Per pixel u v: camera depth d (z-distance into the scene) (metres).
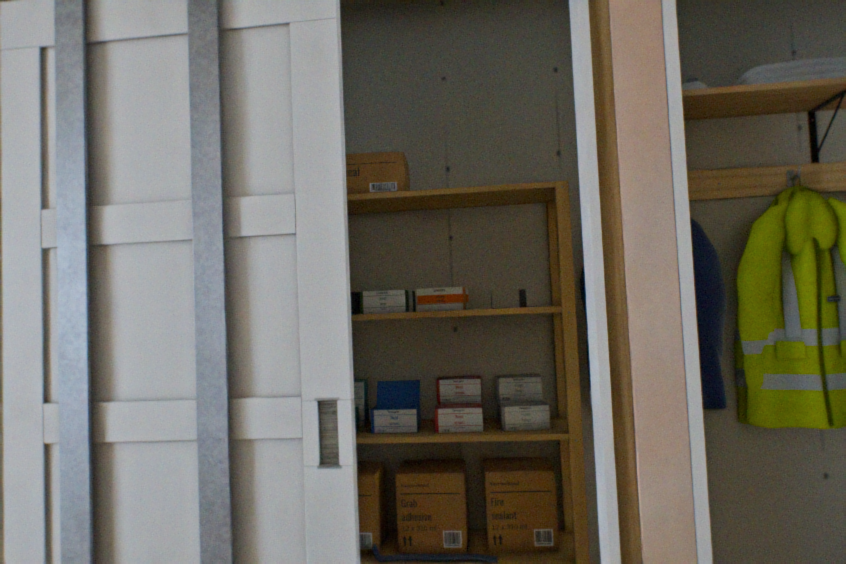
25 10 1.376
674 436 1.150
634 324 1.167
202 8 1.308
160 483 1.299
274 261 1.295
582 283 1.915
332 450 1.267
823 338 1.797
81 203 1.317
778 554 1.908
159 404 1.298
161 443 1.303
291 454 1.271
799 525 1.906
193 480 1.291
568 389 1.724
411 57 2.112
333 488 1.248
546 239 2.032
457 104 2.087
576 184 2.030
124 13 1.349
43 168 1.363
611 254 1.190
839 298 1.812
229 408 1.280
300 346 1.270
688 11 2.017
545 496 1.799
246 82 1.320
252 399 1.276
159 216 1.318
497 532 1.804
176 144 1.331
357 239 2.103
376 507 1.835
